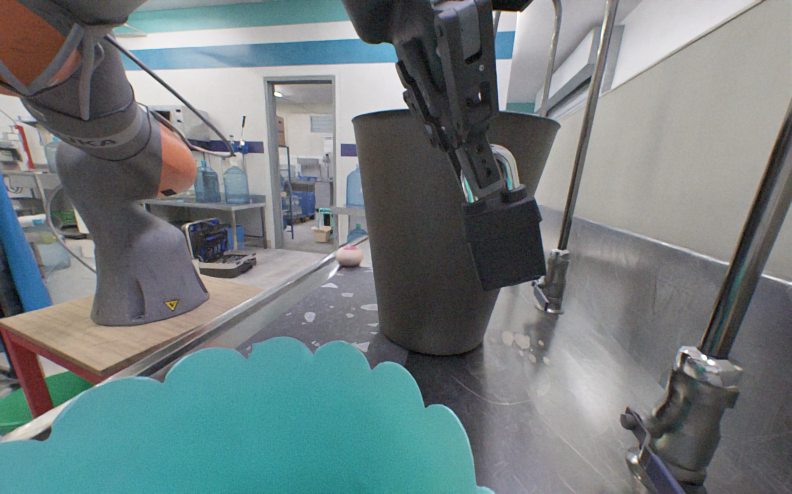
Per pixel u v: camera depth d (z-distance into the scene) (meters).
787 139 0.165
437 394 0.312
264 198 3.724
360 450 0.185
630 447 0.256
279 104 7.792
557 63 4.348
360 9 0.161
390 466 0.170
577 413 0.296
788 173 0.166
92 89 0.417
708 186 0.338
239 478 0.186
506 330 0.454
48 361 1.499
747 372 0.247
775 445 0.221
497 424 0.278
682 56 0.401
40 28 0.254
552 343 0.423
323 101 7.340
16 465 0.111
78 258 0.777
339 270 0.696
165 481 0.159
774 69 0.277
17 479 0.111
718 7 1.907
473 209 0.212
